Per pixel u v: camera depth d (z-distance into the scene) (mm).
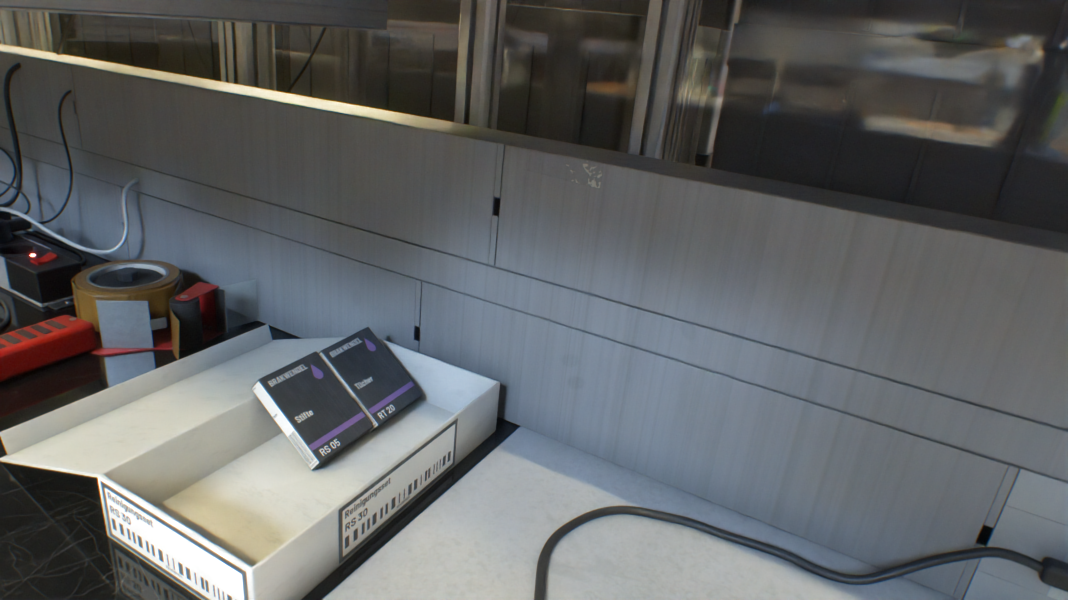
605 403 588
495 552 488
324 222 702
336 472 553
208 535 475
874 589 485
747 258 492
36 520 476
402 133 619
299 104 685
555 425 622
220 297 749
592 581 470
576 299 574
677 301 529
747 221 485
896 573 469
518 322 612
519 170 568
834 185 770
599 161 532
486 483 561
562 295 580
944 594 486
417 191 629
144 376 628
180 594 429
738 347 514
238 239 781
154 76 807
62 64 868
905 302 447
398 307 682
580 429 609
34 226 1023
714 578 483
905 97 712
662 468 577
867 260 452
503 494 549
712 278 509
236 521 490
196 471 522
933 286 436
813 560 508
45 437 554
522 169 566
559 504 544
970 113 687
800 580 488
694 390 542
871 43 710
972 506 460
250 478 536
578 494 558
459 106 792
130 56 1347
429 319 665
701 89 1159
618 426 588
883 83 715
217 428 530
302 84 1145
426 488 543
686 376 542
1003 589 464
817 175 776
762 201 476
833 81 742
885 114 725
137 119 817
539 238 576
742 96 794
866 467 489
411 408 653
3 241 849
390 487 495
